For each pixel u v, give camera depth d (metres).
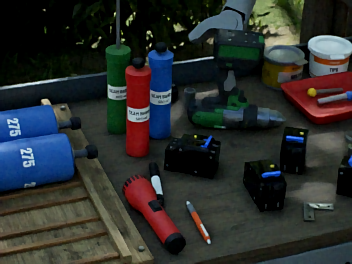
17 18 3.923
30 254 1.639
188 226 1.745
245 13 2.113
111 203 1.782
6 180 1.757
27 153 1.768
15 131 1.864
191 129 2.063
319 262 1.769
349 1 3.296
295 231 1.741
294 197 1.839
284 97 2.207
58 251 1.648
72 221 1.714
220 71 1.988
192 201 1.817
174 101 2.174
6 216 1.736
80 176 1.833
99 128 2.055
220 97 2.026
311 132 2.066
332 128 2.084
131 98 1.888
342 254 1.782
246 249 1.688
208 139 1.873
